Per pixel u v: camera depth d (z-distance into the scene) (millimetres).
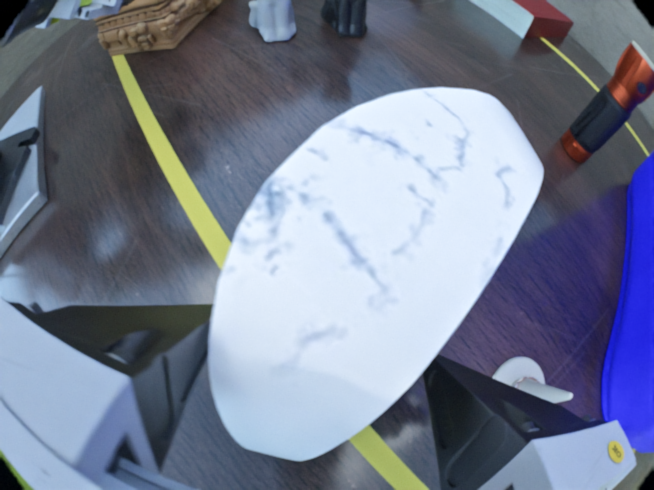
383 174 102
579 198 205
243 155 197
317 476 133
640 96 116
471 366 157
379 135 107
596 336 164
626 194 216
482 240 95
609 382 138
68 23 485
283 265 89
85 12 104
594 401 146
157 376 52
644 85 104
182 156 195
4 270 154
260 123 207
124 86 223
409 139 108
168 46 239
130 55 243
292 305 85
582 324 167
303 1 280
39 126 195
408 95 117
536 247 185
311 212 95
